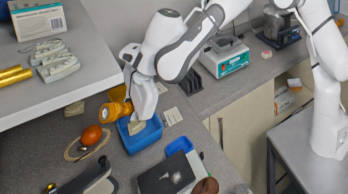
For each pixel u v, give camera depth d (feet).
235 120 5.040
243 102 5.099
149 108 2.959
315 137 3.639
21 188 3.447
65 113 4.386
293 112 6.409
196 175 3.145
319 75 3.526
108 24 4.854
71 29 3.022
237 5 2.833
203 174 3.152
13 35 2.916
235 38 5.460
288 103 6.515
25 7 2.796
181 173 3.077
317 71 3.529
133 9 5.063
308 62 7.057
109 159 3.675
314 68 3.543
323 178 3.329
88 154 3.747
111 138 3.968
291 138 3.834
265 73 5.269
